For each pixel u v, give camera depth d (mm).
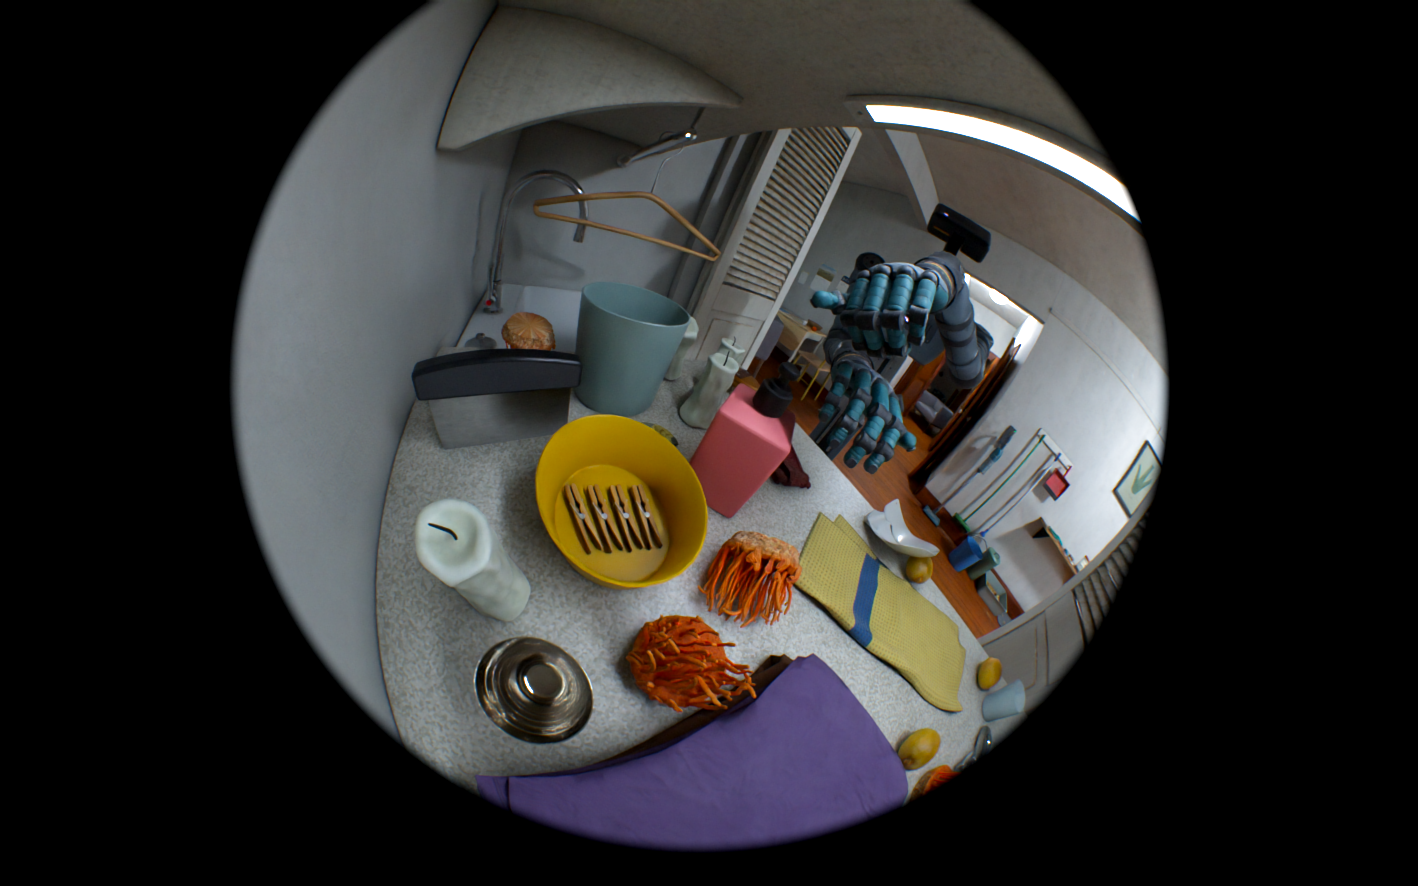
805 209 915
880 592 232
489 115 134
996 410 1505
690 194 811
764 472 240
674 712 98
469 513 93
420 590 90
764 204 826
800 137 723
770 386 240
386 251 114
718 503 279
